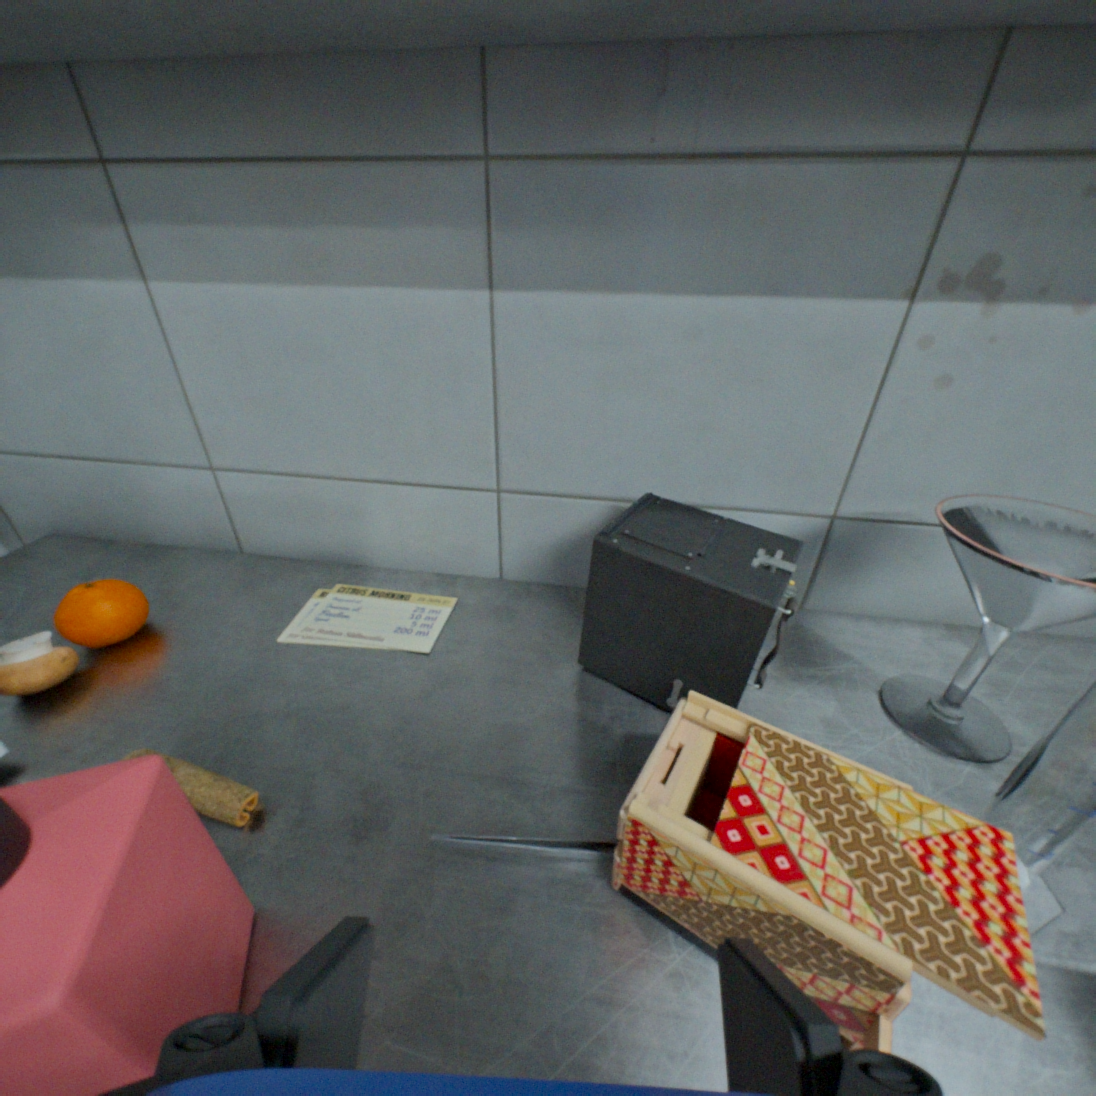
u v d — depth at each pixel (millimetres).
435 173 336
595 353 379
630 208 329
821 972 187
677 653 326
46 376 464
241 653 402
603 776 311
